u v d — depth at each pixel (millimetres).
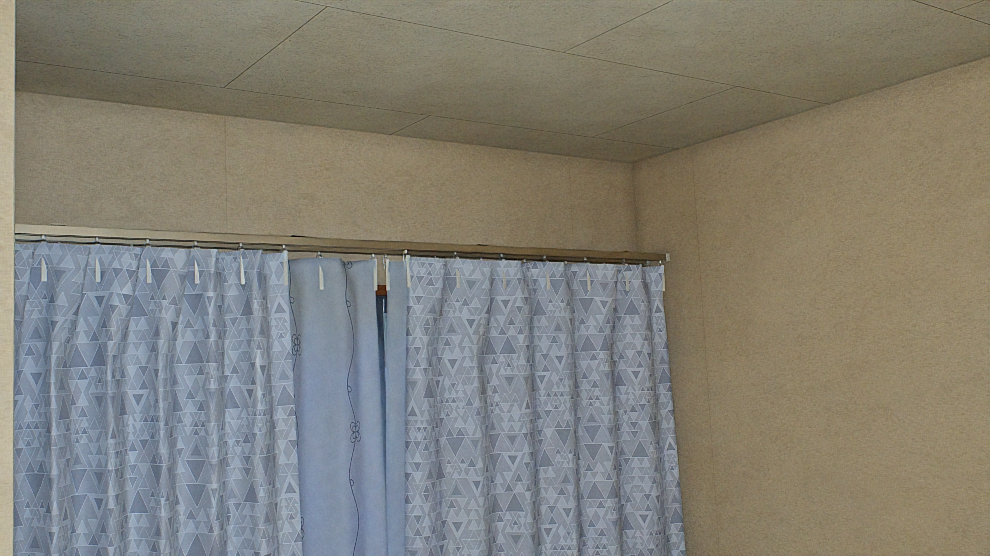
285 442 1884
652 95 2014
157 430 1716
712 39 1686
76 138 1845
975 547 1859
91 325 1707
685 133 2355
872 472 2043
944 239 1922
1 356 1057
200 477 1774
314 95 1906
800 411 2195
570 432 2242
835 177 2131
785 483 2225
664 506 2422
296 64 1717
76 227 1691
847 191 2106
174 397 1782
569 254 2320
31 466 1639
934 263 1938
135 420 1744
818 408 2156
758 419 2292
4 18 1096
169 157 1942
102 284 1706
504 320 2203
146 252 1753
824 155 2156
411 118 2106
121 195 1881
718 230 2406
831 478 2125
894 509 1999
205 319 1788
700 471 2439
